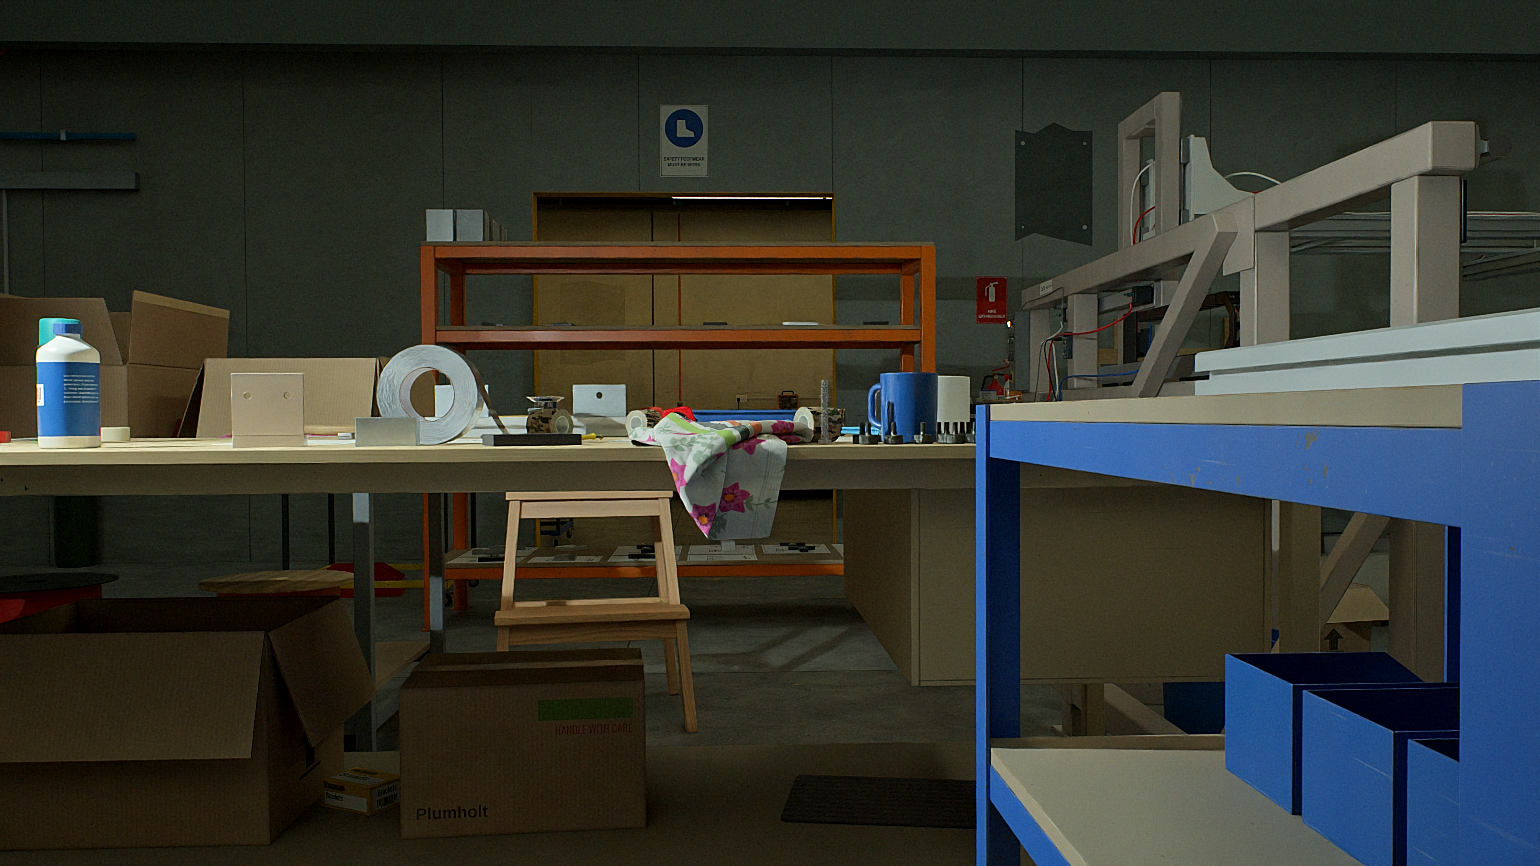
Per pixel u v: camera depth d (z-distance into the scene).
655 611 3.488
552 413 1.864
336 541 7.746
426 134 7.716
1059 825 1.112
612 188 7.777
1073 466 1.042
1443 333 0.688
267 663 1.995
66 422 1.644
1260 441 0.682
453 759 2.030
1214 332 7.976
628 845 1.992
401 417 1.696
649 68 7.771
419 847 1.988
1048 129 7.896
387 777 2.203
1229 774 1.266
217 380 3.135
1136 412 0.886
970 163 7.878
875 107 7.842
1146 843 1.064
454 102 7.719
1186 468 0.790
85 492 1.578
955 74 7.861
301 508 7.732
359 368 3.161
